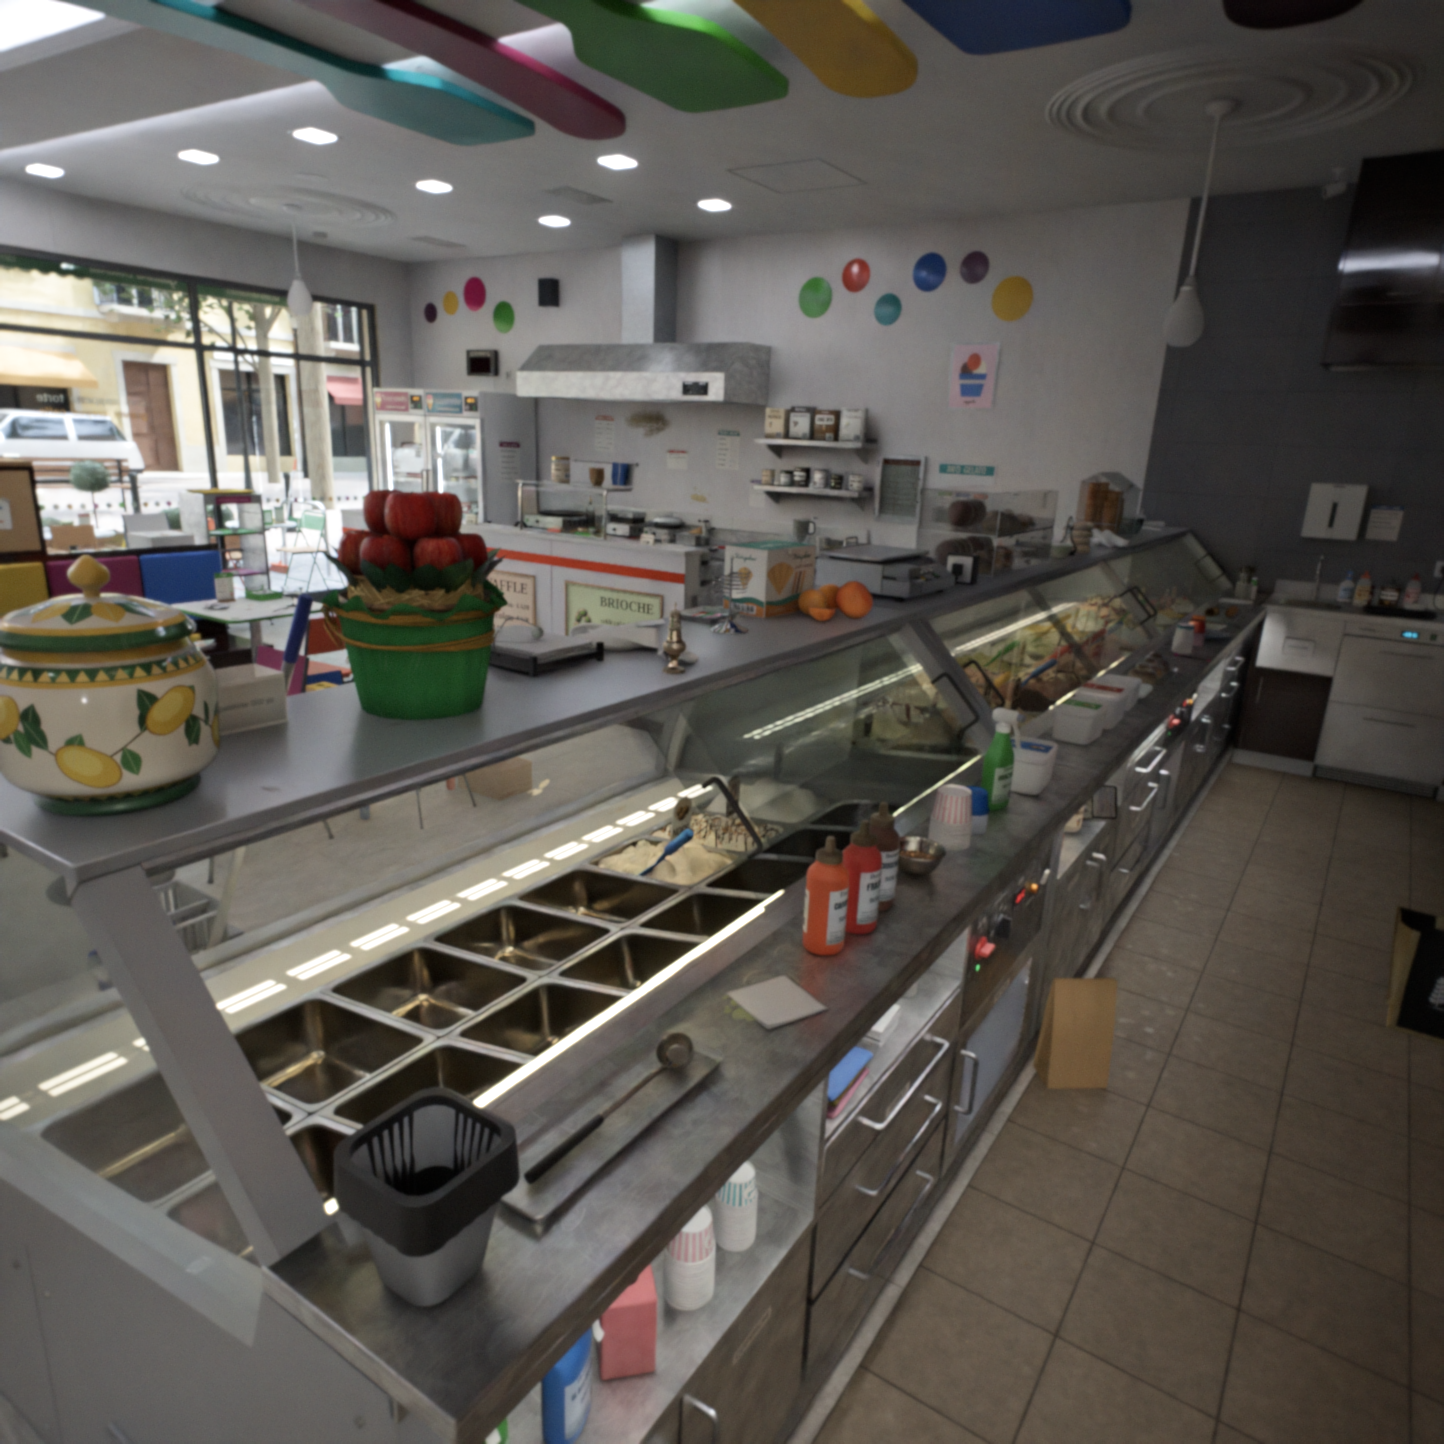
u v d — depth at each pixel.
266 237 8.286
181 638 1.165
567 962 2.008
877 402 7.161
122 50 3.976
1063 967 3.071
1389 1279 2.232
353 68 3.940
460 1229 0.908
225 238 8.017
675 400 8.025
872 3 3.408
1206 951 3.640
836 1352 1.988
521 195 6.457
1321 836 4.793
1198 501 6.155
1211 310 5.901
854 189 5.926
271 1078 1.853
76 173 6.503
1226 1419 1.893
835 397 7.332
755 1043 1.374
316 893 3.791
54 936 3.415
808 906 1.605
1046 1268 2.212
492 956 2.297
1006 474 6.765
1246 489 6.000
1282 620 5.528
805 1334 1.776
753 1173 1.589
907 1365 1.967
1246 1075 2.928
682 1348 1.430
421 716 1.569
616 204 6.588
